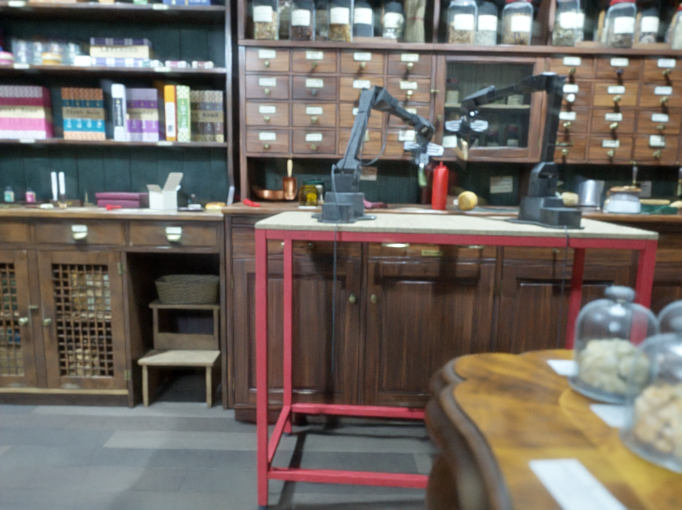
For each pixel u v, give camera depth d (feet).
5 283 7.187
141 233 6.703
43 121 7.422
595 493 1.315
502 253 6.285
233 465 5.776
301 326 6.443
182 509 5.002
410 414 6.270
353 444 6.282
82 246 6.737
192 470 5.661
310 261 6.295
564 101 6.937
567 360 2.301
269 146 6.946
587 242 4.384
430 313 6.420
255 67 6.854
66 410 7.020
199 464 5.782
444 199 6.346
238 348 6.474
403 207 6.746
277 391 6.581
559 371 2.156
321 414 6.798
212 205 7.360
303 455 6.013
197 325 8.194
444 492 2.203
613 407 1.821
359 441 6.356
